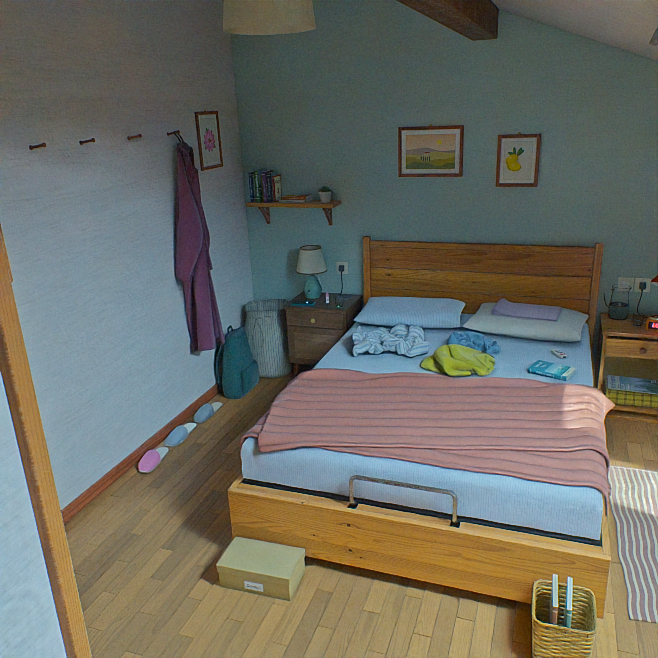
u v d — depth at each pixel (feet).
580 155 11.847
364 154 13.203
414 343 11.125
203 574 8.540
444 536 7.645
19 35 8.277
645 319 12.119
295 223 14.246
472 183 12.665
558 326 11.295
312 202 13.552
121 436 10.885
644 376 12.715
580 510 7.212
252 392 13.896
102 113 9.839
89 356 9.975
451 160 12.631
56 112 8.961
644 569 8.282
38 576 2.610
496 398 9.338
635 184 11.702
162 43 11.137
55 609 2.719
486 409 9.024
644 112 11.280
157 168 11.266
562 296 12.649
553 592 6.875
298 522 8.347
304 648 7.314
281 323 14.290
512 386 9.621
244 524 8.683
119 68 10.132
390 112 12.745
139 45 10.554
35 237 8.769
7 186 8.269
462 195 12.808
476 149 12.428
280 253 14.622
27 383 2.499
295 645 7.360
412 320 12.245
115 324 10.506
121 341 10.687
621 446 11.180
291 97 13.324
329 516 8.139
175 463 11.239
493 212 12.715
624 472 10.384
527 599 7.544
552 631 6.699
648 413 11.902
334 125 13.214
